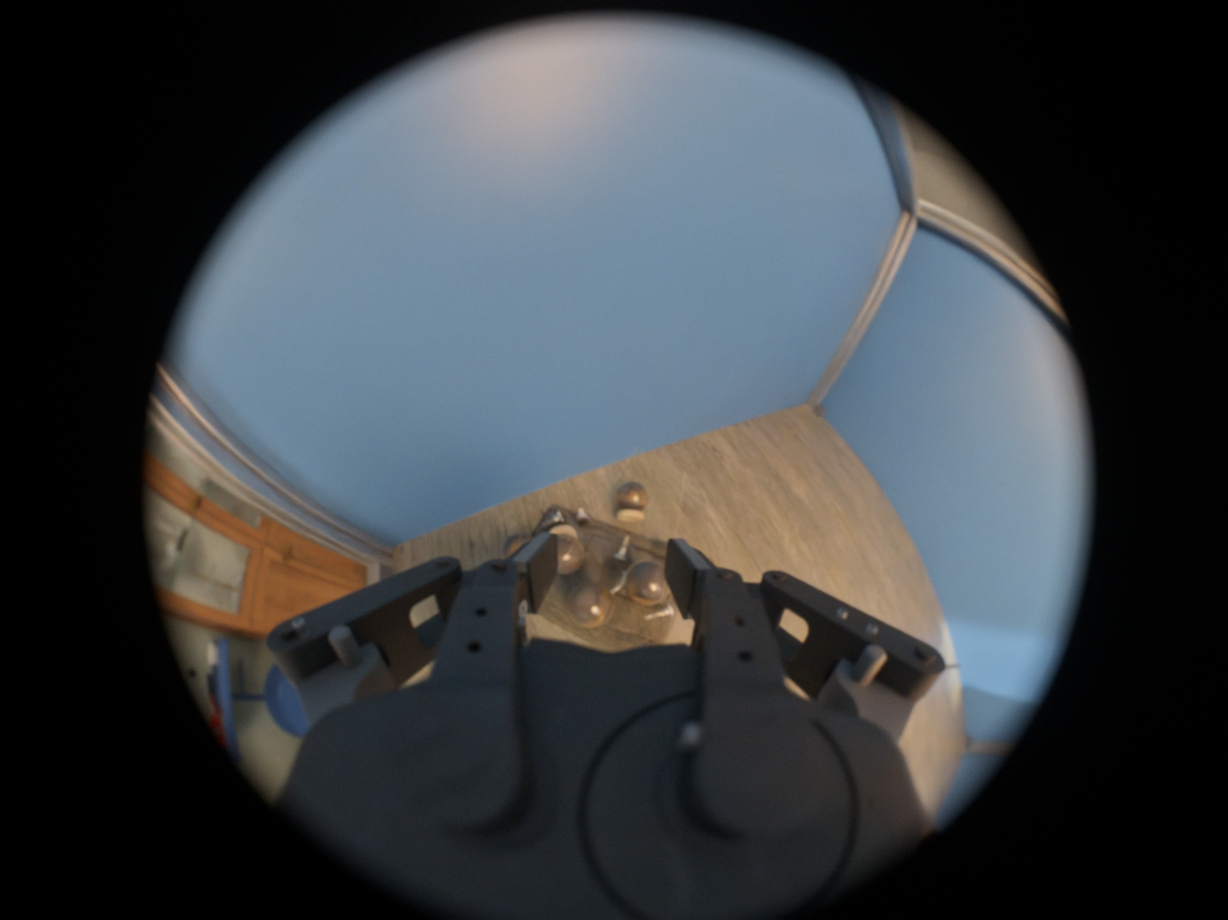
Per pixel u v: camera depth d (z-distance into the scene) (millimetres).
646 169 57
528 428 247
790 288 192
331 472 117
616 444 349
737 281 174
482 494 293
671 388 297
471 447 224
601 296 156
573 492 351
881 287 163
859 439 453
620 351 217
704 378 306
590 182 62
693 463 397
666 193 78
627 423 320
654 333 212
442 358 133
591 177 58
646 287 161
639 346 220
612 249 119
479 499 298
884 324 225
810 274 169
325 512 129
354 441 122
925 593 200
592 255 119
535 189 57
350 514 166
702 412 379
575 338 183
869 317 245
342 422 101
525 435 253
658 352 236
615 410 289
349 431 112
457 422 190
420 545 275
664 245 125
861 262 133
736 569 292
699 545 312
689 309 197
